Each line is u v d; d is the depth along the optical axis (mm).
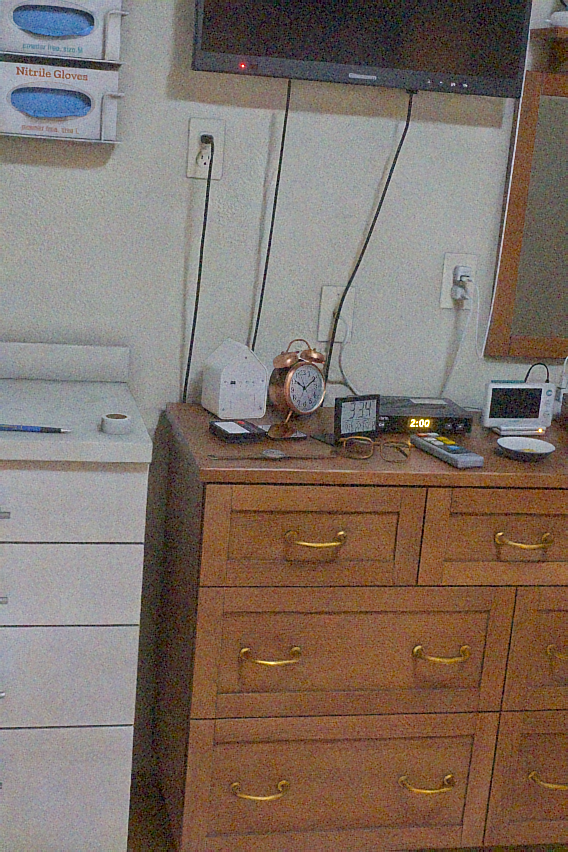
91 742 2283
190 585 2312
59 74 2343
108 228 2512
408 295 2676
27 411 2280
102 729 2281
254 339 2591
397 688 2377
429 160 2611
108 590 2217
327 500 2243
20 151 2441
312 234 2600
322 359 2545
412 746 2415
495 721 2430
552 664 2433
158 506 2680
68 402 2367
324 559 2279
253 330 2626
